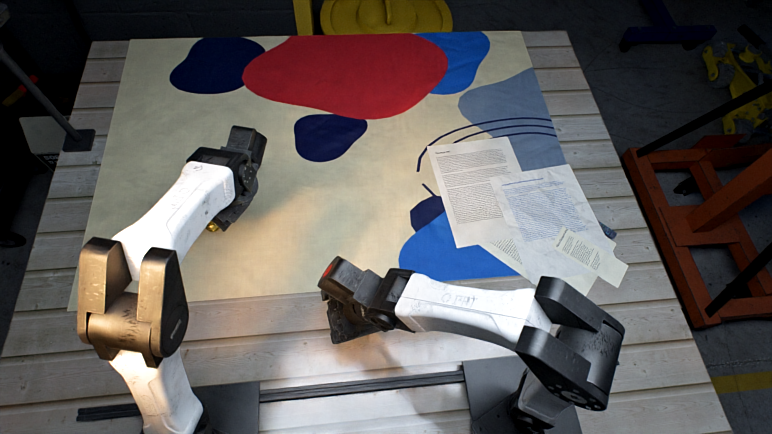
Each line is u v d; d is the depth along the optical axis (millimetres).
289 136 1094
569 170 1095
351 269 646
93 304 458
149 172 1023
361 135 1108
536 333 436
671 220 1802
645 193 1885
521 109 1179
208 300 894
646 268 984
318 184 1034
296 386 828
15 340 837
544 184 1070
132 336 462
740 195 1527
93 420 783
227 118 1108
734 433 1614
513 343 457
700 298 1659
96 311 459
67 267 908
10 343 834
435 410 823
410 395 832
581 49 2521
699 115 2336
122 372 510
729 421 1632
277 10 1501
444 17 1702
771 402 1672
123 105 1108
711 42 2455
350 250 961
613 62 2487
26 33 1483
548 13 2651
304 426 798
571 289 463
